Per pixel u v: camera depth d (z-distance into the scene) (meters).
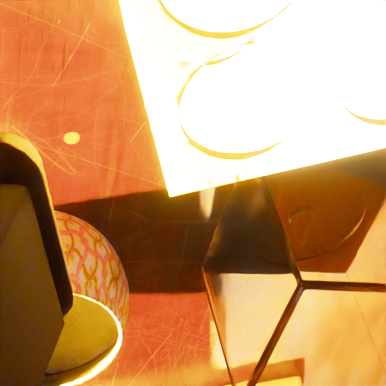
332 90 0.261
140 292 0.444
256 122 0.288
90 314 0.393
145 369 0.487
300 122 0.286
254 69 0.307
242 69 0.308
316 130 0.270
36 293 0.086
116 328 0.398
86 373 0.400
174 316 0.461
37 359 0.087
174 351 0.481
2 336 0.079
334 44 0.250
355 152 0.279
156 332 0.467
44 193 0.087
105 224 0.409
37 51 0.341
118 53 0.349
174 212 0.412
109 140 0.377
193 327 0.470
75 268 0.363
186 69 0.247
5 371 0.080
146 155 0.386
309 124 0.268
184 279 0.444
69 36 0.340
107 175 0.389
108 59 0.350
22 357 0.084
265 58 0.308
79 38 0.341
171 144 0.263
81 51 0.345
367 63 0.302
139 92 0.363
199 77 0.308
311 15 0.242
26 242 0.083
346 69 0.301
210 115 0.293
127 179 0.393
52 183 0.386
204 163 0.271
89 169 0.385
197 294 0.453
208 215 0.417
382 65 0.300
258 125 0.287
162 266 0.434
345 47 0.252
